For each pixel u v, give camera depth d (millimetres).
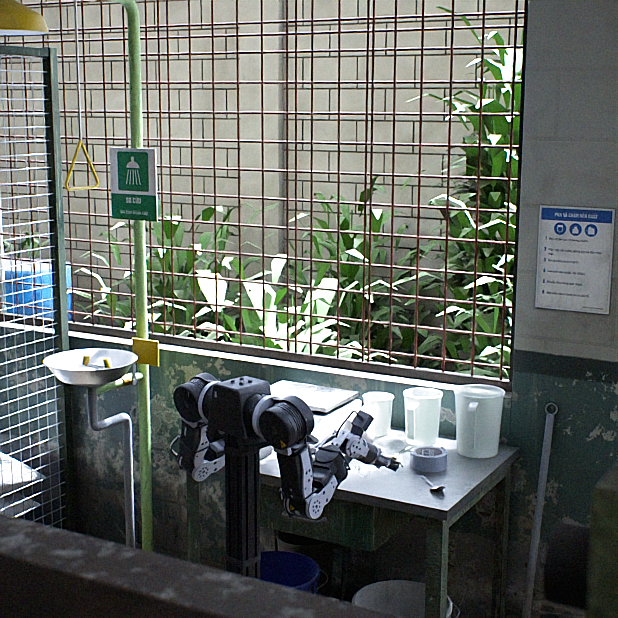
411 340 6261
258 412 2455
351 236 6106
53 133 3954
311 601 726
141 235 3727
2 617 812
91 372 3441
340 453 2585
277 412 2404
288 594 736
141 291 3764
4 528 847
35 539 826
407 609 3231
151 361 3681
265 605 719
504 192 5464
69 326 4238
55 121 3956
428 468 3061
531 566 3206
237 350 3857
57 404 4173
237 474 2565
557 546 595
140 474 3906
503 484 3315
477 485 2972
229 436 2568
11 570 798
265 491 3082
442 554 2835
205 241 6915
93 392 3588
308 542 3675
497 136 5064
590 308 3129
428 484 2968
